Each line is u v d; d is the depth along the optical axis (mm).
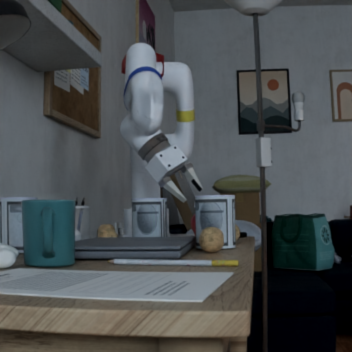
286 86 4283
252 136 4311
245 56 4365
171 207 3410
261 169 2217
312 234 3341
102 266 783
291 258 3442
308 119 4255
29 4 1038
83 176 1996
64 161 1797
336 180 4190
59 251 771
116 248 877
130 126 1256
